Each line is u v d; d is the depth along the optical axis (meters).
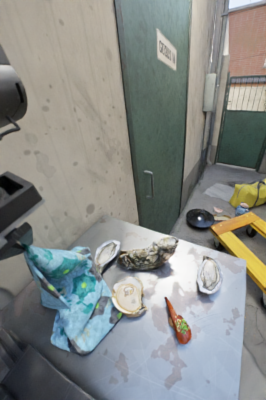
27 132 0.241
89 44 0.279
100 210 0.511
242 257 1.027
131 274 0.333
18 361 0.168
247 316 0.867
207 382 0.165
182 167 1.415
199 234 1.585
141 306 0.256
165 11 0.486
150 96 0.591
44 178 0.301
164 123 0.797
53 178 0.322
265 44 4.194
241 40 4.458
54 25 0.207
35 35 0.191
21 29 0.172
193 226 1.698
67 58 0.252
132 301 0.265
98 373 0.182
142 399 0.156
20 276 0.293
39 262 0.191
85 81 0.308
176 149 1.111
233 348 0.194
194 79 1.091
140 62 0.463
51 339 0.211
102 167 0.463
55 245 0.371
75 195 0.396
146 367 0.187
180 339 0.204
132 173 0.634
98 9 0.261
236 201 1.845
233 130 2.784
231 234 1.234
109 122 0.427
